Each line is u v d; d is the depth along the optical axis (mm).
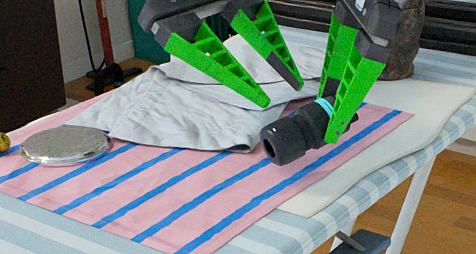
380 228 2484
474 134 2781
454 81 970
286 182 758
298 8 1116
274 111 868
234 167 784
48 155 785
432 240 2428
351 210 732
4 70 1789
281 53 775
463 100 921
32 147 798
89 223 698
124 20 3619
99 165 787
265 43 760
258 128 829
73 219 705
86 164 788
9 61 1810
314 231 694
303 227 695
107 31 3358
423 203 2612
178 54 712
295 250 675
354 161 796
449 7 1106
